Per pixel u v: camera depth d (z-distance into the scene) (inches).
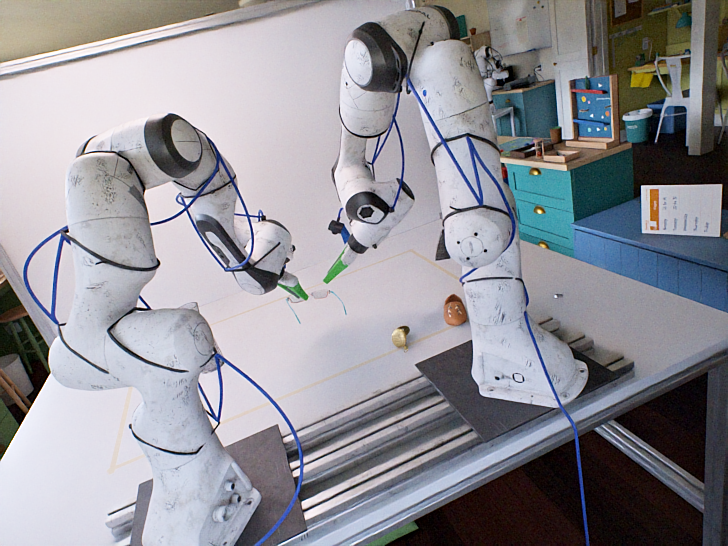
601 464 66.30
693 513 57.16
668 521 57.03
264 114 69.97
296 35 68.18
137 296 30.21
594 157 94.34
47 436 51.51
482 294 34.35
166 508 29.48
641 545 55.32
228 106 68.10
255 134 70.40
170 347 26.00
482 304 34.74
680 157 175.01
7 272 64.61
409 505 32.82
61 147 63.15
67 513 39.64
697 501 50.43
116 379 27.25
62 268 67.54
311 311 63.16
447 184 31.30
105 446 47.00
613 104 93.14
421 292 59.96
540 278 55.40
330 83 71.65
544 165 98.87
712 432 44.78
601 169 95.77
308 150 73.59
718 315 41.39
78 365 27.15
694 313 42.45
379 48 29.01
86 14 183.48
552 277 54.89
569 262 57.17
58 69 60.56
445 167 31.11
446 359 42.42
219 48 65.56
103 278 26.69
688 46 199.00
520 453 36.05
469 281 35.12
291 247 48.78
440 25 31.22
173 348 26.00
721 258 69.21
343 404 40.71
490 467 34.85
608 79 93.53
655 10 198.66
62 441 49.84
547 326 43.58
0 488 45.20
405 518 33.62
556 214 102.12
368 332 54.16
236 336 62.06
